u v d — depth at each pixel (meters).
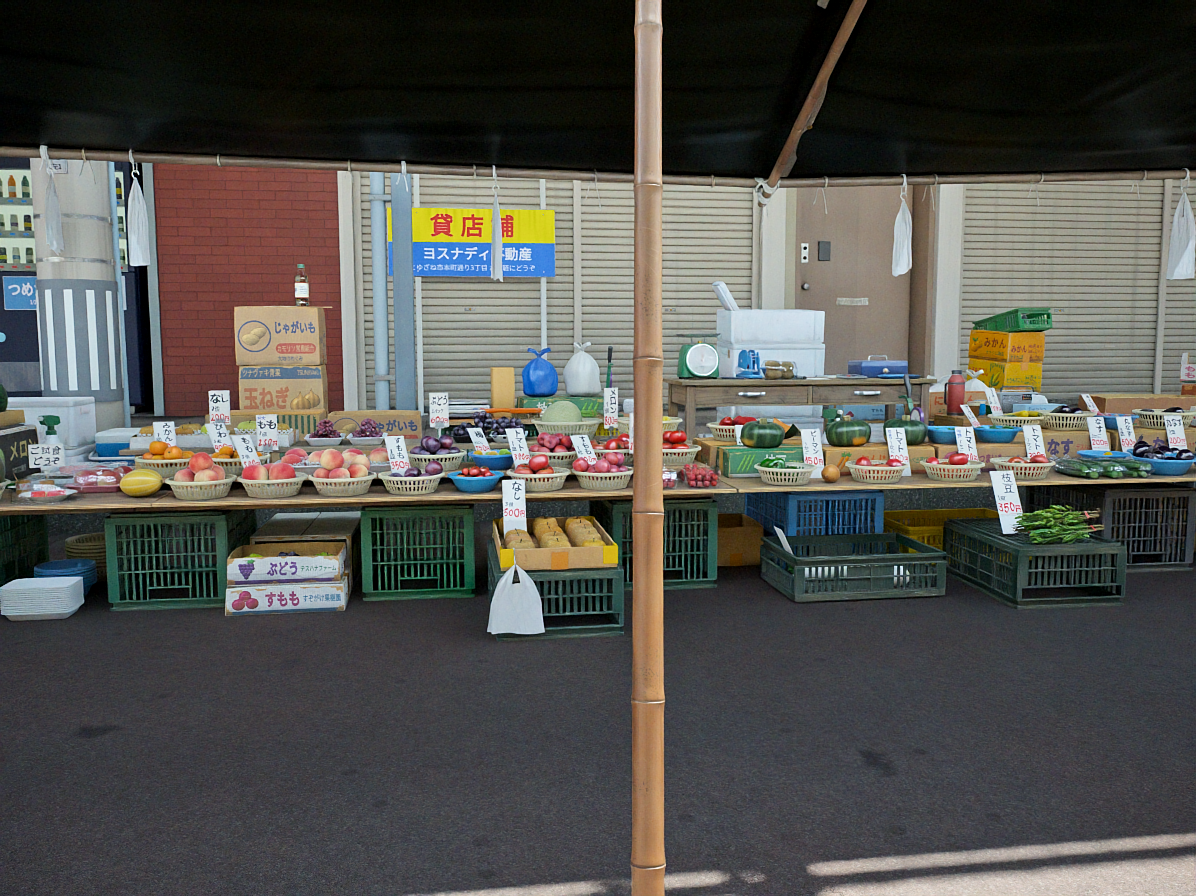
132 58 3.863
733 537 3.757
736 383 4.915
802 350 5.936
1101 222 8.522
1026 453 3.681
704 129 4.518
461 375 7.881
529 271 7.681
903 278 8.558
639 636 1.439
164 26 3.715
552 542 2.855
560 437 3.502
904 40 4.080
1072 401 8.626
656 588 1.447
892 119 4.520
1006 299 8.473
